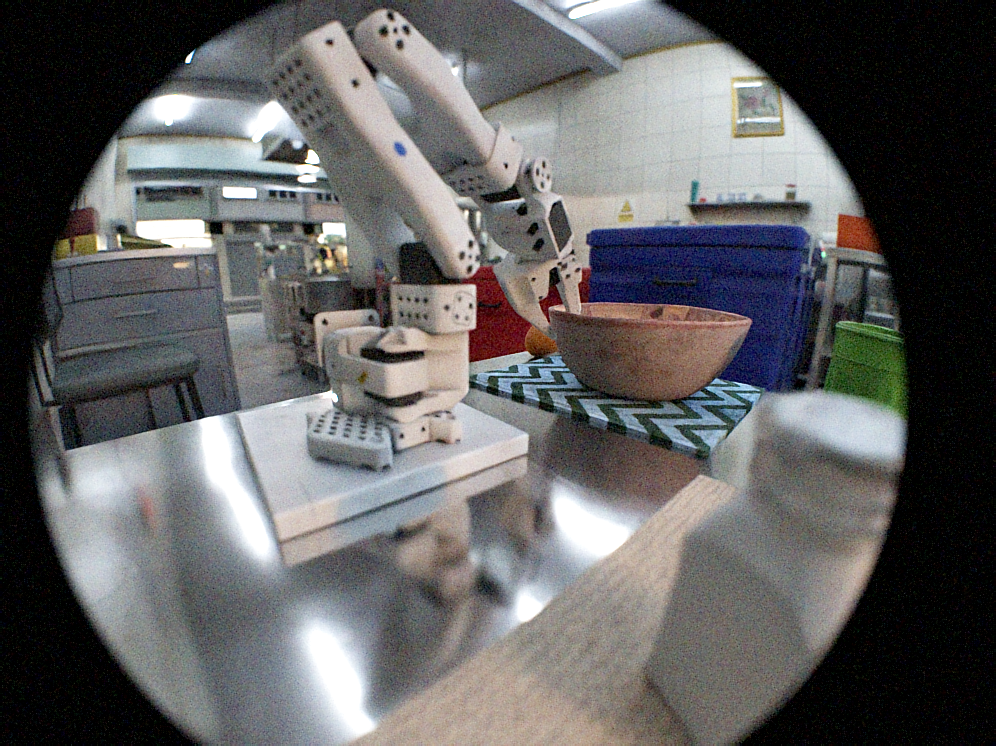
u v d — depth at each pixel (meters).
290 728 0.101
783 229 1.190
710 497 0.213
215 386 1.452
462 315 0.240
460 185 0.262
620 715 0.102
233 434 0.311
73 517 0.187
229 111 4.860
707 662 0.088
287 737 0.098
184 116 4.711
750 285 1.331
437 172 0.260
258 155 5.972
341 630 0.137
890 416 0.071
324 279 2.991
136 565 0.160
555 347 0.575
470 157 0.229
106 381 0.776
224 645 0.127
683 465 0.260
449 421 0.254
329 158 0.194
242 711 0.104
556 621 0.137
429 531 0.195
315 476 0.215
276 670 0.119
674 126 3.567
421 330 0.244
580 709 0.105
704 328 0.300
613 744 0.094
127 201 5.122
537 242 0.295
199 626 0.133
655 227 1.536
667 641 0.103
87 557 0.159
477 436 0.269
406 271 0.244
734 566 0.081
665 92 3.526
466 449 0.249
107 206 3.631
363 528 0.197
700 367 0.321
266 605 0.146
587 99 4.173
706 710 0.086
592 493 0.229
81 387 0.738
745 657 0.076
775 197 3.077
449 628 0.140
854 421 0.069
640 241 1.595
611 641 0.128
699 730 0.087
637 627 0.133
